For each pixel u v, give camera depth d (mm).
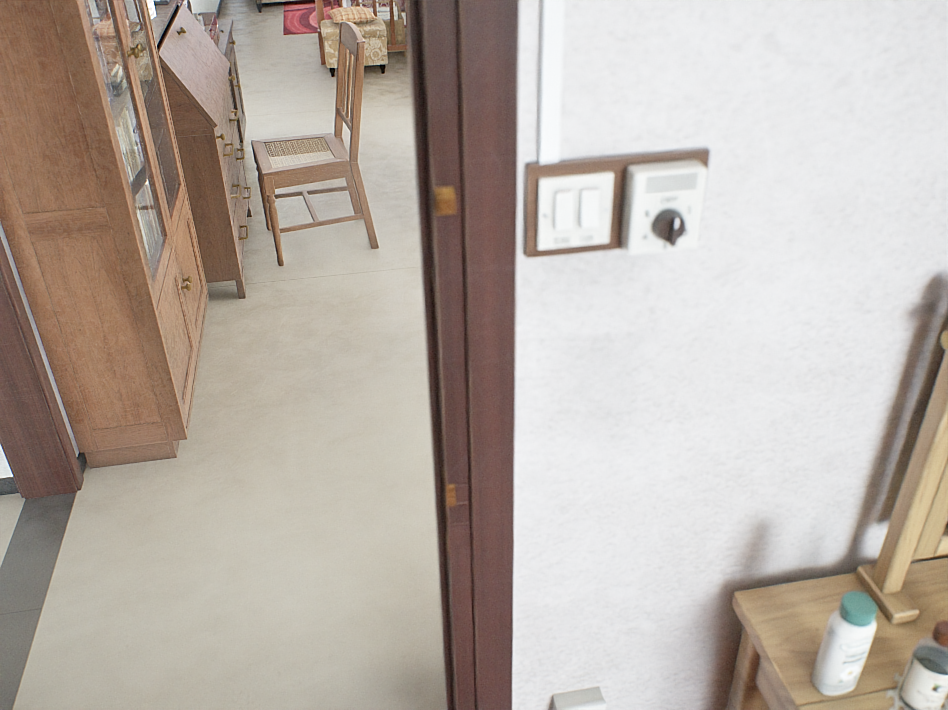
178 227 3054
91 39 2154
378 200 4566
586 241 1009
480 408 1121
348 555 2445
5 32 2063
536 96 928
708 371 1175
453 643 1383
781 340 1169
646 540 1333
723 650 1521
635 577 1374
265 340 3416
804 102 988
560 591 1360
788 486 1326
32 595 2343
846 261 1119
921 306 1182
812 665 1270
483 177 951
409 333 3440
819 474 1324
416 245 4105
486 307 1041
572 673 1478
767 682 1361
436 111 917
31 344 2413
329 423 2959
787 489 1329
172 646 2195
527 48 899
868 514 1395
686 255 1070
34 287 2409
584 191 969
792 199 1054
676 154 981
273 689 2084
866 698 1223
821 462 1311
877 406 1269
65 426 2616
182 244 3146
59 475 2642
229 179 3648
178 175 3205
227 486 2699
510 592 1319
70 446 2640
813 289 1133
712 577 1409
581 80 927
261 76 6616
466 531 1253
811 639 1309
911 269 1145
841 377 1225
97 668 2143
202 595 2333
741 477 1297
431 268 1063
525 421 1164
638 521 1307
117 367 2592
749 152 1010
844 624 1161
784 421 1251
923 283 1161
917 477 1234
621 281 1073
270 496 2657
